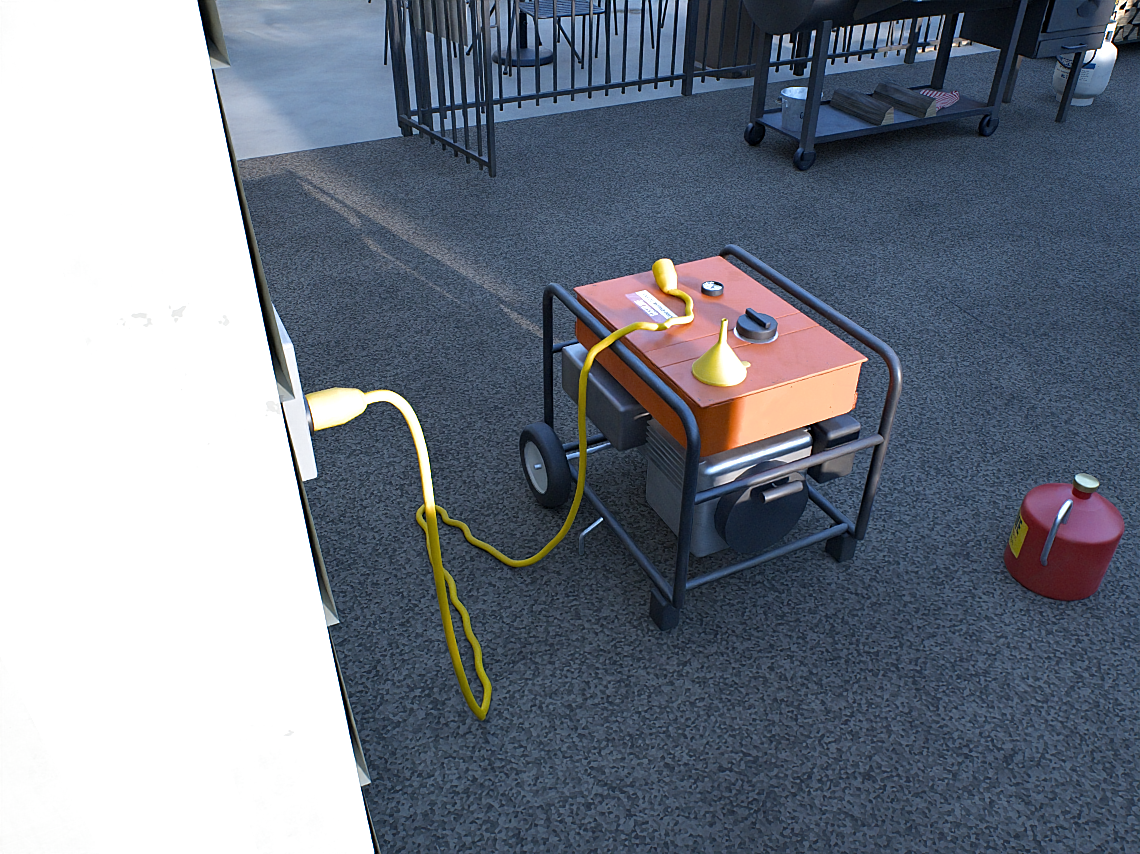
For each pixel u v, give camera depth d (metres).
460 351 3.215
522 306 3.483
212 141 0.352
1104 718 1.985
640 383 2.104
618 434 2.213
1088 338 3.307
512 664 2.100
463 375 3.089
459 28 4.192
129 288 0.367
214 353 0.397
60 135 0.329
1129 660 2.114
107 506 0.411
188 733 0.502
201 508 0.433
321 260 3.797
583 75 6.069
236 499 0.439
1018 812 1.806
